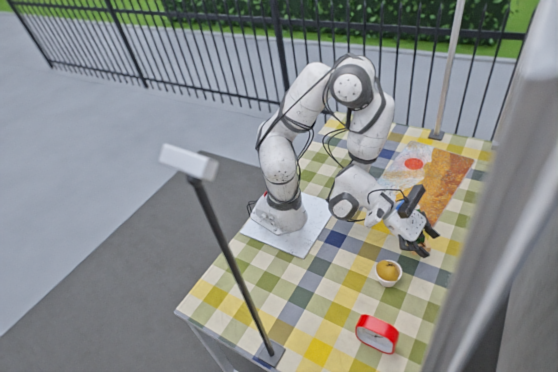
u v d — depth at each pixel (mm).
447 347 414
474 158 1473
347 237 1287
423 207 1328
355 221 1202
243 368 1811
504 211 256
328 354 1011
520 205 238
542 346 1101
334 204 1115
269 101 3307
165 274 2296
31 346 2076
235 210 2607
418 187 1033
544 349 1075
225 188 2791
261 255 1288
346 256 1231
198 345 1931
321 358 1006
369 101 933
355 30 4297
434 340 417
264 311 1132
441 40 3877
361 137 986
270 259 1270
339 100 909
